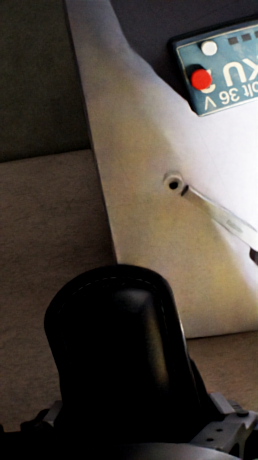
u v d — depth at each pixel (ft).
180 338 0.526
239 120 1.300
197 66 1.030
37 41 3.875
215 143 1.349
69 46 3.895
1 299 2.337
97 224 2.941
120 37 1.184
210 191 1.443
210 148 1.359
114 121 1.331
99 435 0.549
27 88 4.147
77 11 1.144
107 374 0.526
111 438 0.541
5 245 2.894
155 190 1.454
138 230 1.544
